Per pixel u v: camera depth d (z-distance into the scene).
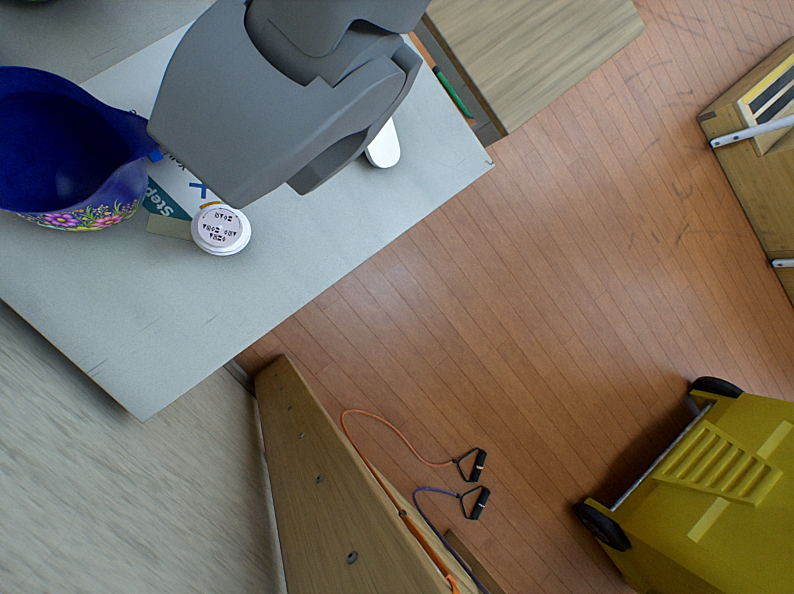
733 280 1.807
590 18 0.616
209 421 0.606
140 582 0.253
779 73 1.628
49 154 0.331
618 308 1.591
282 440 0.631
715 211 1.755
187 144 0.203
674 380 1.704
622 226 1.585
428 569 0.286
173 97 0.196
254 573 0.375
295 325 1.186
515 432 1.450
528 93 0.584
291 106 0.191
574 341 1.525
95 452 0.317
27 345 0.355
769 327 1.899
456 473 1.376
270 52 0.197
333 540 0.366
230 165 0.201
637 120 1.594
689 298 1.719
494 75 0.565
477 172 0.476
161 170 0.369
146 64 0.363
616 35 0.634
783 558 1.063
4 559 0.194
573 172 1.499
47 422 0.297
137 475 0.341
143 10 0.361
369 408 1.268
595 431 1.571
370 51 0.191
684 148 1.683
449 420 1.361
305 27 0.181
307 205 0.413
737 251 1.810
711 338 1.771
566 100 1.479
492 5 0.560
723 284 1.786
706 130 1.699
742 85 1.685
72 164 0.345
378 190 0.437
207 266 0.385
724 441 1.381
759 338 1.878
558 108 1.469
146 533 0.293
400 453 1.307
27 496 0.233
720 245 1.772
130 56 0.359
